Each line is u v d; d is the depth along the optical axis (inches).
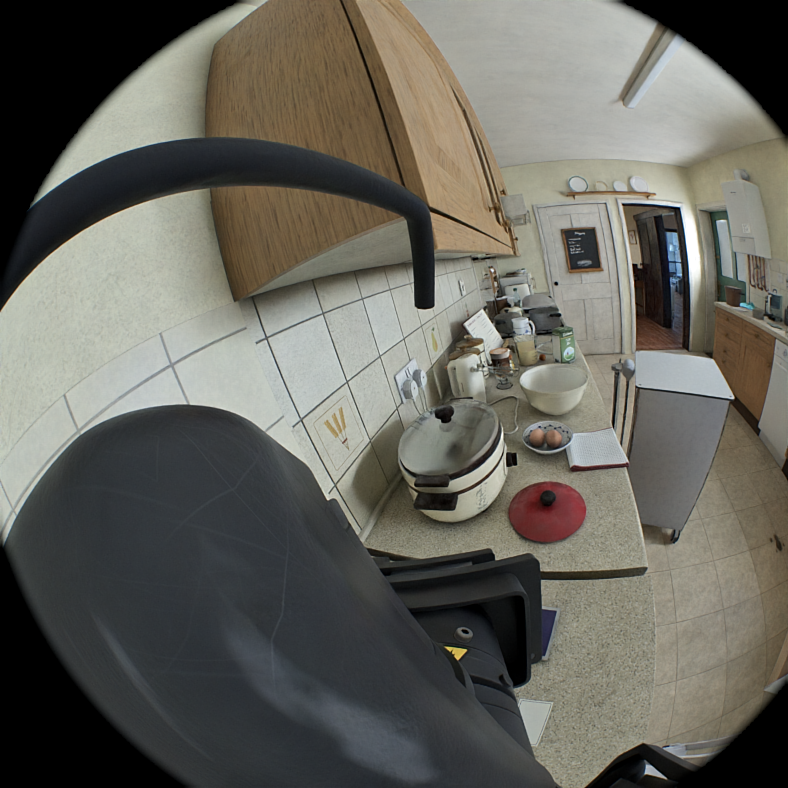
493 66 25.30
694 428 30.64
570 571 15.34
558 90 31.82
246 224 10.37
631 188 80.15
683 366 35.25
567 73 23.32
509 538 19.40
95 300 5.14
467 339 44.89
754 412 46.86
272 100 6.08
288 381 17.08
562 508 19.22
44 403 2.84
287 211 9.54
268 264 11.26
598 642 10.26
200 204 9.51
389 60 5.14
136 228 6.20
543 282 122.63
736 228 39.62
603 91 26.57
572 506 19.17
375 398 26.58
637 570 13.51
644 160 67.02
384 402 28.01
